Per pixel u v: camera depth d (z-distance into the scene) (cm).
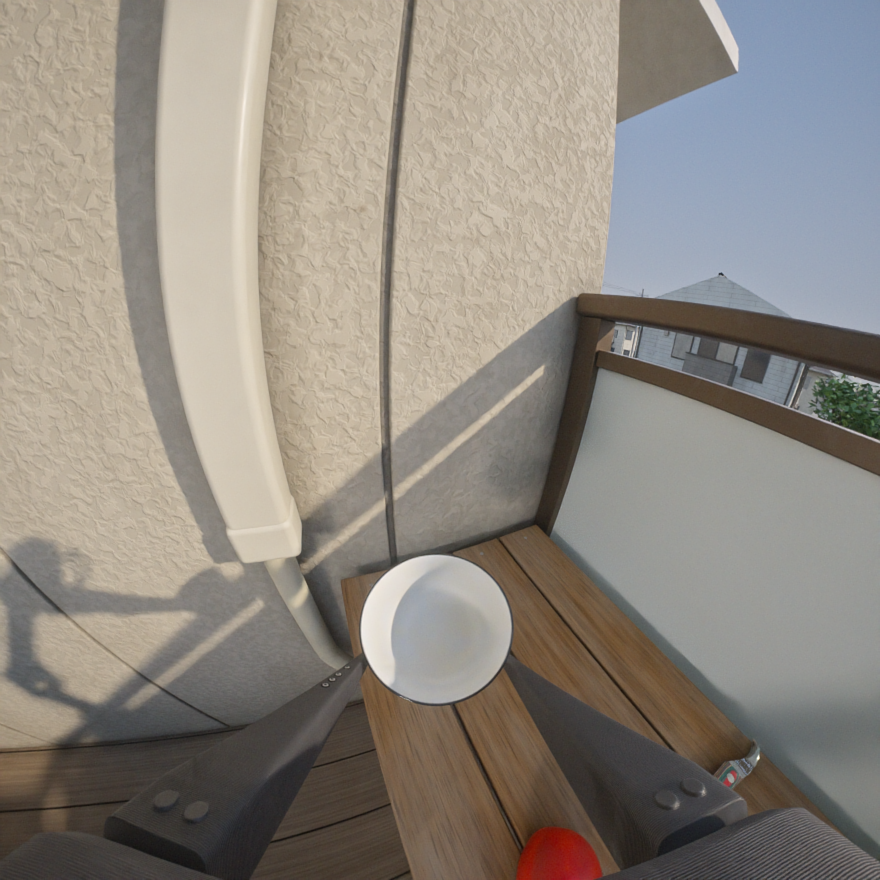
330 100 15.8
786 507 16.7
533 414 42.0
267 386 24.0
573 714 5.8
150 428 20.4
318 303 24.1
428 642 15.2
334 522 34.7
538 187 27.5
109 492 19.6
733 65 42.2
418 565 15.0
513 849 9.7
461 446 38.5
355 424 30.8
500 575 38.2
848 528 11.7
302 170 18.1
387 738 17.6
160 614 27.1
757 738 14.1
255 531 24.0
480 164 23.9
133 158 11.1
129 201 12.4
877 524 9.7
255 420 20.7
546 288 34.0
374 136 18.9
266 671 41.8
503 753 16.8
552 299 35.1
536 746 17.3
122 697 27.9
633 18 40.6
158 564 25.0
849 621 10.3
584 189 29.8
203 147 10.8
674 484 28.4
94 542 19.9
